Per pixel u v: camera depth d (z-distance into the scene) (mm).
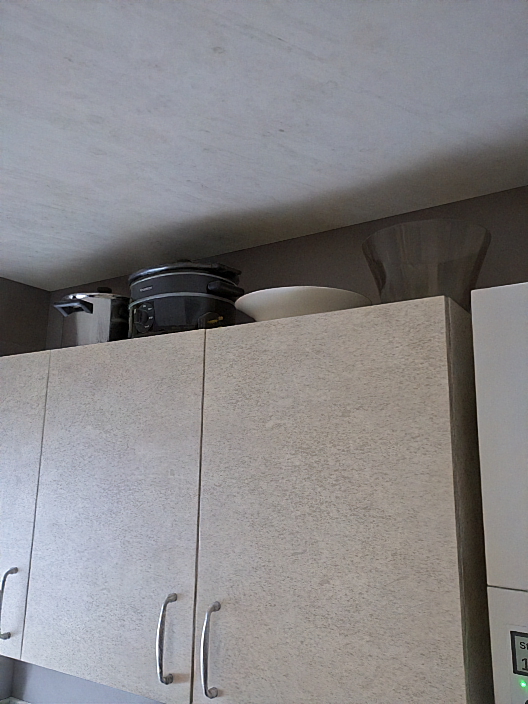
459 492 924
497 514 884
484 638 960
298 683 990
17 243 1618
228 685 1061
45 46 852
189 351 1245
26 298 1983
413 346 977
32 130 1065
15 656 1376
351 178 1216
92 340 1529
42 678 1766
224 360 1190
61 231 1526
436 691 872
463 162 1148
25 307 1977
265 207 1359
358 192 1278
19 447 1502
